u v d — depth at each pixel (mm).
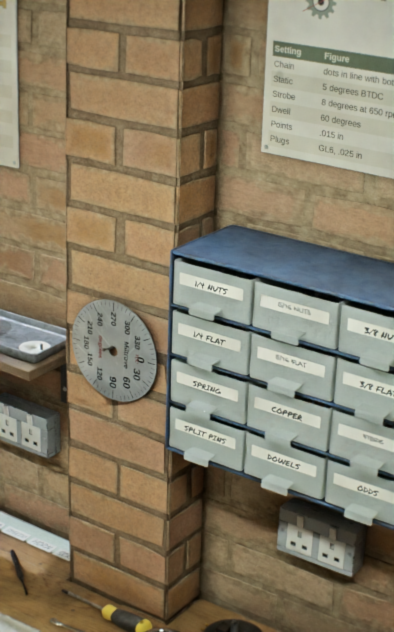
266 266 1749
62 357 2113
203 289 1788
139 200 1887
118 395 2023
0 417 2337
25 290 2251
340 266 1761
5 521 2434
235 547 2140
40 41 2052
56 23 2020
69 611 2163
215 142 1895
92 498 2153
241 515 2110
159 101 1809
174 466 2034
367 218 1791
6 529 2405
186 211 1874
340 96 1748
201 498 2142
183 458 2053
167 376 1880
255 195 1895
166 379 1970
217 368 1818
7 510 2480
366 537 1968
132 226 1912
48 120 2095
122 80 1837
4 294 2287
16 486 2439
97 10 1824
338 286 1682
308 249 1828
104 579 2201
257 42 1810
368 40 1695
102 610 2141
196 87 1814
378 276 1727
